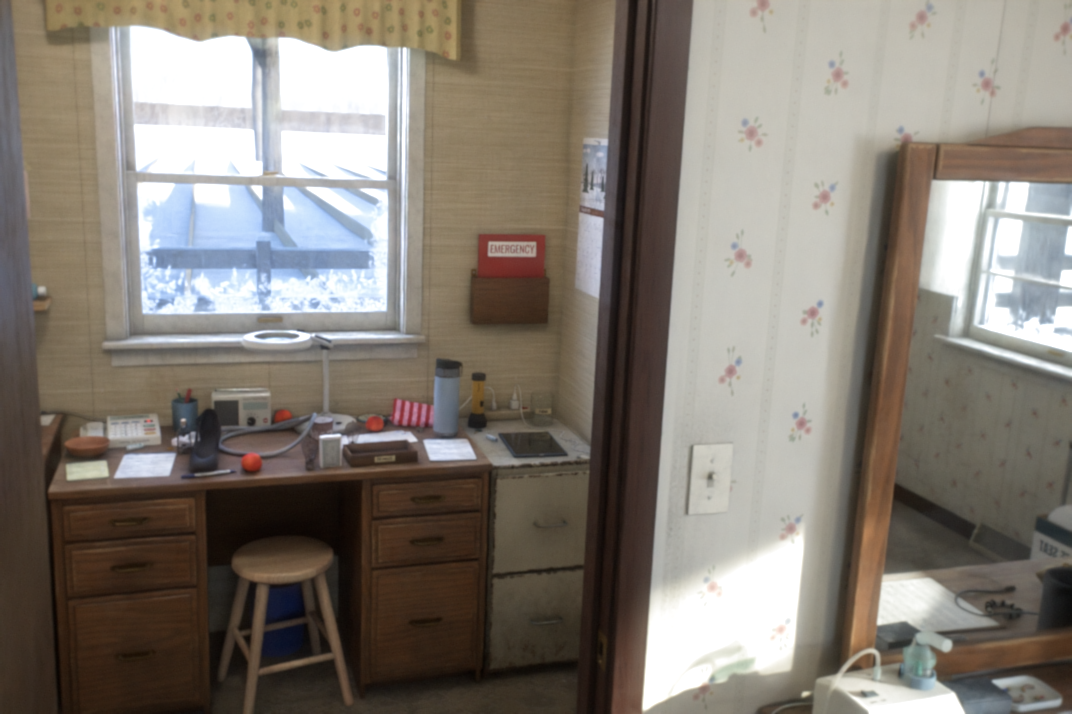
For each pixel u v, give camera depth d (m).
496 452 3.205
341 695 3.122
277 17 3.007
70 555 2.714
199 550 2.833
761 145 1.476
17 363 1.069
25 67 2.942
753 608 1.652
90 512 2.701
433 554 3.035
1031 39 1.580
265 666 3.270
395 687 3.179
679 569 1.591
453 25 3.168
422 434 3.291
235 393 3.248
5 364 0.990
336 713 3.027
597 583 1.597
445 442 3.198
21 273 1.125
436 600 3.071
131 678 2.832
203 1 2.940
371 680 3.084
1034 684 1.791
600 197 3.218
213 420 3.007
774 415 1.584
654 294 1.458
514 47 3.365
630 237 1.450
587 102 3.320
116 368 3.195
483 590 3.136
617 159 1.459
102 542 2.735
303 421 3.234
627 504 1.519
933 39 1.526
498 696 3.153
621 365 1.494
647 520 1.536
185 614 2.840
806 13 1.453
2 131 1.031
